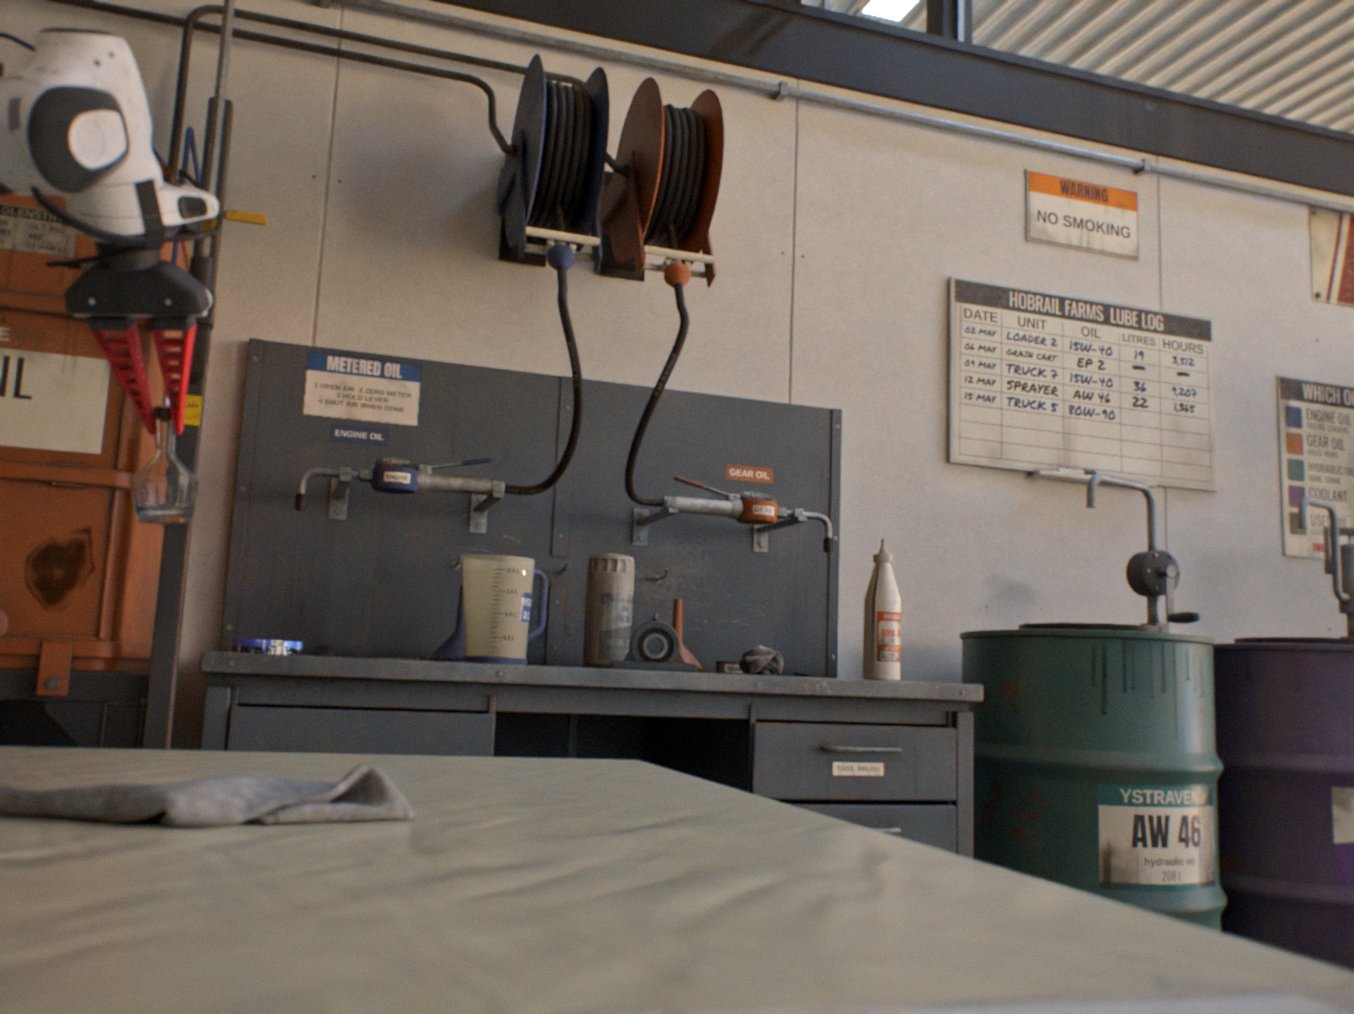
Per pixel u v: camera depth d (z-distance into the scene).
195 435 1.978
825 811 2.290
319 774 1.297
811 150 3.261
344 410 2.741
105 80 1.043
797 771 2.282
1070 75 3.546
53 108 0.977
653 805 1.112
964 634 2.853
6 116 0.970
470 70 2.975
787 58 3.249
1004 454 3.313
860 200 3.291
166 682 1.916
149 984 0.426
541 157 2.538
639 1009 0.419
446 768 1.448
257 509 2.652
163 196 1.123
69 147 0.988
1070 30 8.462
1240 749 2.859
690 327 3.077
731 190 3.167
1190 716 2.599
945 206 3.379
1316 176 3.825
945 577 3.224
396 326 2.833
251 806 0.864
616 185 2.810
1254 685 2.853
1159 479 3.474
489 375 2.861
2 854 0.693
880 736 2.348
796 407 3.114
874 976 0.481
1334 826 2.729
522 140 2.613
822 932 0.564
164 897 0.585
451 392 2.827
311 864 0.701
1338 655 2.784
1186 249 3.642
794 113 3.260
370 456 2.747
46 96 0.977
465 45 2.979
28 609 1.884
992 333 3.352
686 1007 0.424
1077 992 0.468
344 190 2.835
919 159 3.371
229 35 2.049
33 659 1.877
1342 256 3.838
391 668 2.050
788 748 2.283
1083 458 3.397
